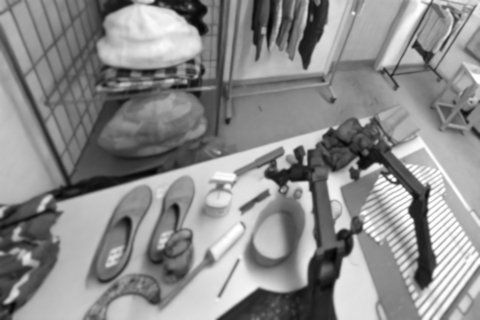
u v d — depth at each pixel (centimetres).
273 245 85.0
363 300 81.8
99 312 60.8
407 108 308.8
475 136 312.3
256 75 242.9
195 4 148.0
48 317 58.2
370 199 111.1
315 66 282.6
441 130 294.3
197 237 79.7
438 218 115.6
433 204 120.9
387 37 335.1
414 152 146.3
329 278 60.1
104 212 76.6
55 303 60.1
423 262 86.7
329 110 254.8
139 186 82.8
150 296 65.7
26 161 98.9
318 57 276.2
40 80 96.8
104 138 127.5
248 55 223.6
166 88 135.3
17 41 91.1
